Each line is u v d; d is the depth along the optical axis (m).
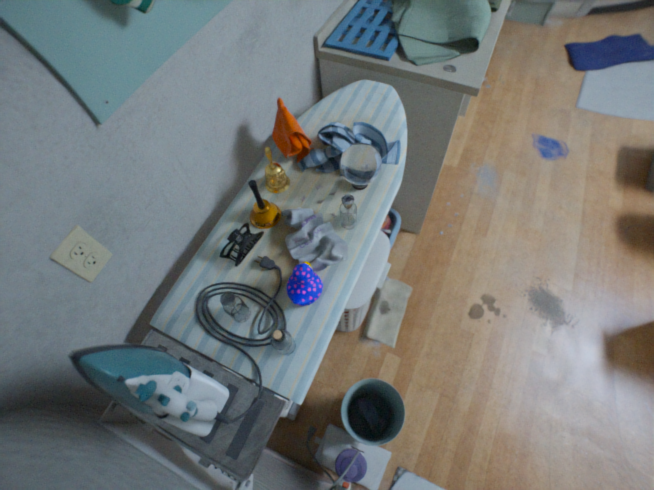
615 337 1.534
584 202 1.887
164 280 0.888
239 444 0.647
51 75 0.490
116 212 0.678
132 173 0.682
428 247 1.814
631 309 1.590
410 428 1.418
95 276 0.672
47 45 0.469
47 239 0.560
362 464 1.063
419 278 1.735
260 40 0.904
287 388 0.694
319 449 1.395
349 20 1.240
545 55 2.527
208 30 0.726
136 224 0.738
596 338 1.535
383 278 1.206
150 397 0.522
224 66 0.816
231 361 0.725
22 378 0.617
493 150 2.101
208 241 0.870
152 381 0.514
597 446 1.353
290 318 0.760
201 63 0.745
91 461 0.548
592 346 1.520
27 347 0.599
